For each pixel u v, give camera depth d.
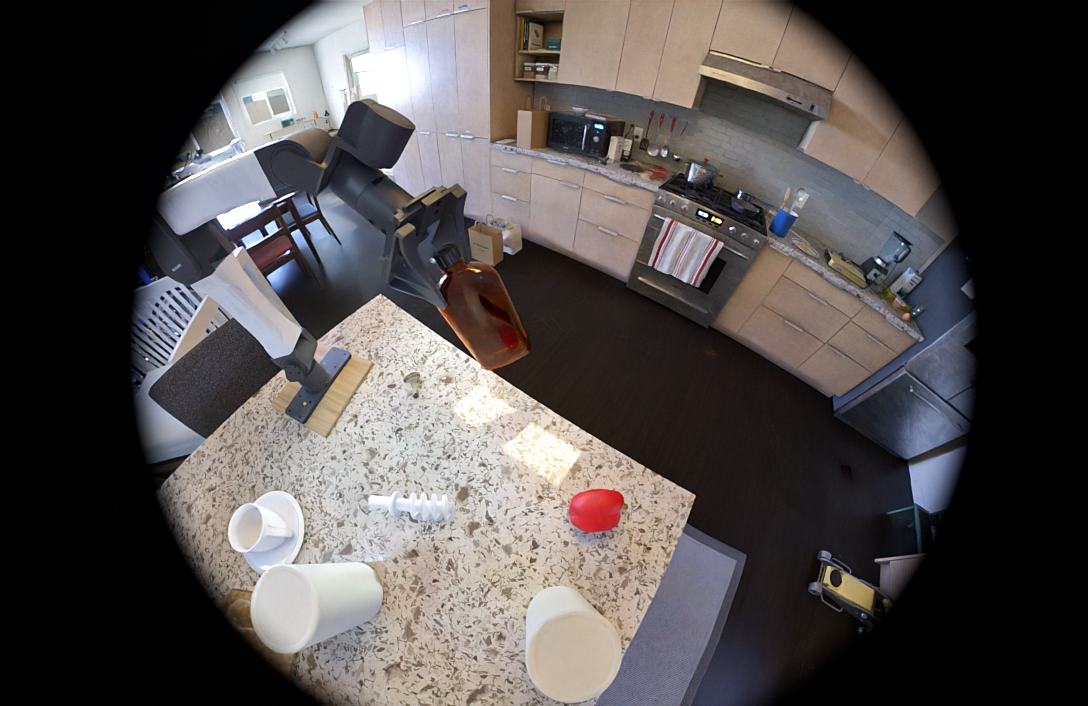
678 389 1.707
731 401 1.680
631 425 1.528
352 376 0.543
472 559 0.375
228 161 0.169
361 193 0.240
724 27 0.897
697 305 1.938
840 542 1.072
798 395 1.758
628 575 0.377
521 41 1.500
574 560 0.389
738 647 0.799
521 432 0.525
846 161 0.992
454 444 0.495
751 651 0.779
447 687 0.245
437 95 1.867
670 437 1.496
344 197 0.244
